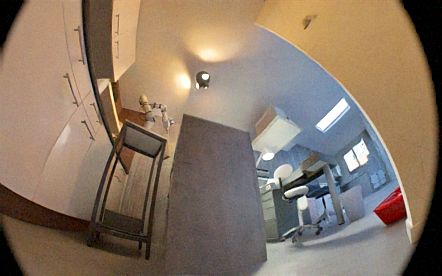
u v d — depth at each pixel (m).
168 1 1.011
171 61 1.633
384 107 0.165
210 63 1.686
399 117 0.110
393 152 0.130
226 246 0.581
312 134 3.588
